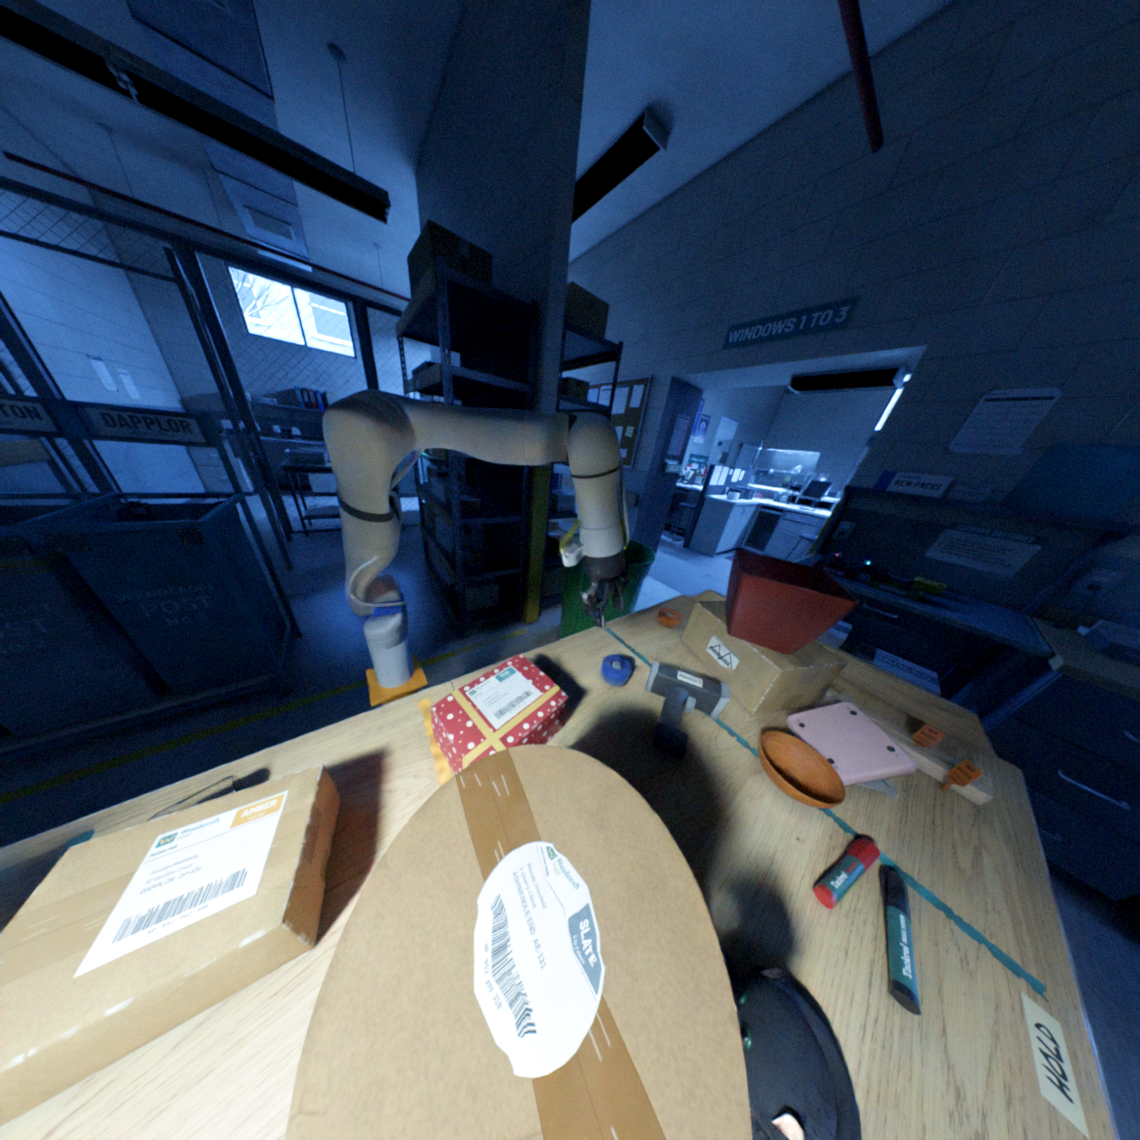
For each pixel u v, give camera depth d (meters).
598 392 3.358
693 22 1.407
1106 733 0.946
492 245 1.644
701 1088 0.122
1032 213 1.194
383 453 0.357
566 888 0.173
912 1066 0.259
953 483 1.471
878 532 1.719
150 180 2.926
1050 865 1.115
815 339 1.792
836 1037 0.268
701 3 1.345
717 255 2.141
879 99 1.446
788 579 0.661
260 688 1.357
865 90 1.210
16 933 0.218
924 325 1.457
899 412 1.573
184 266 2.092
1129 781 0.929
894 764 0.457
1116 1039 0.782
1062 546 1.268
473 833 0.191
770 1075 0.176
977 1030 0.280
